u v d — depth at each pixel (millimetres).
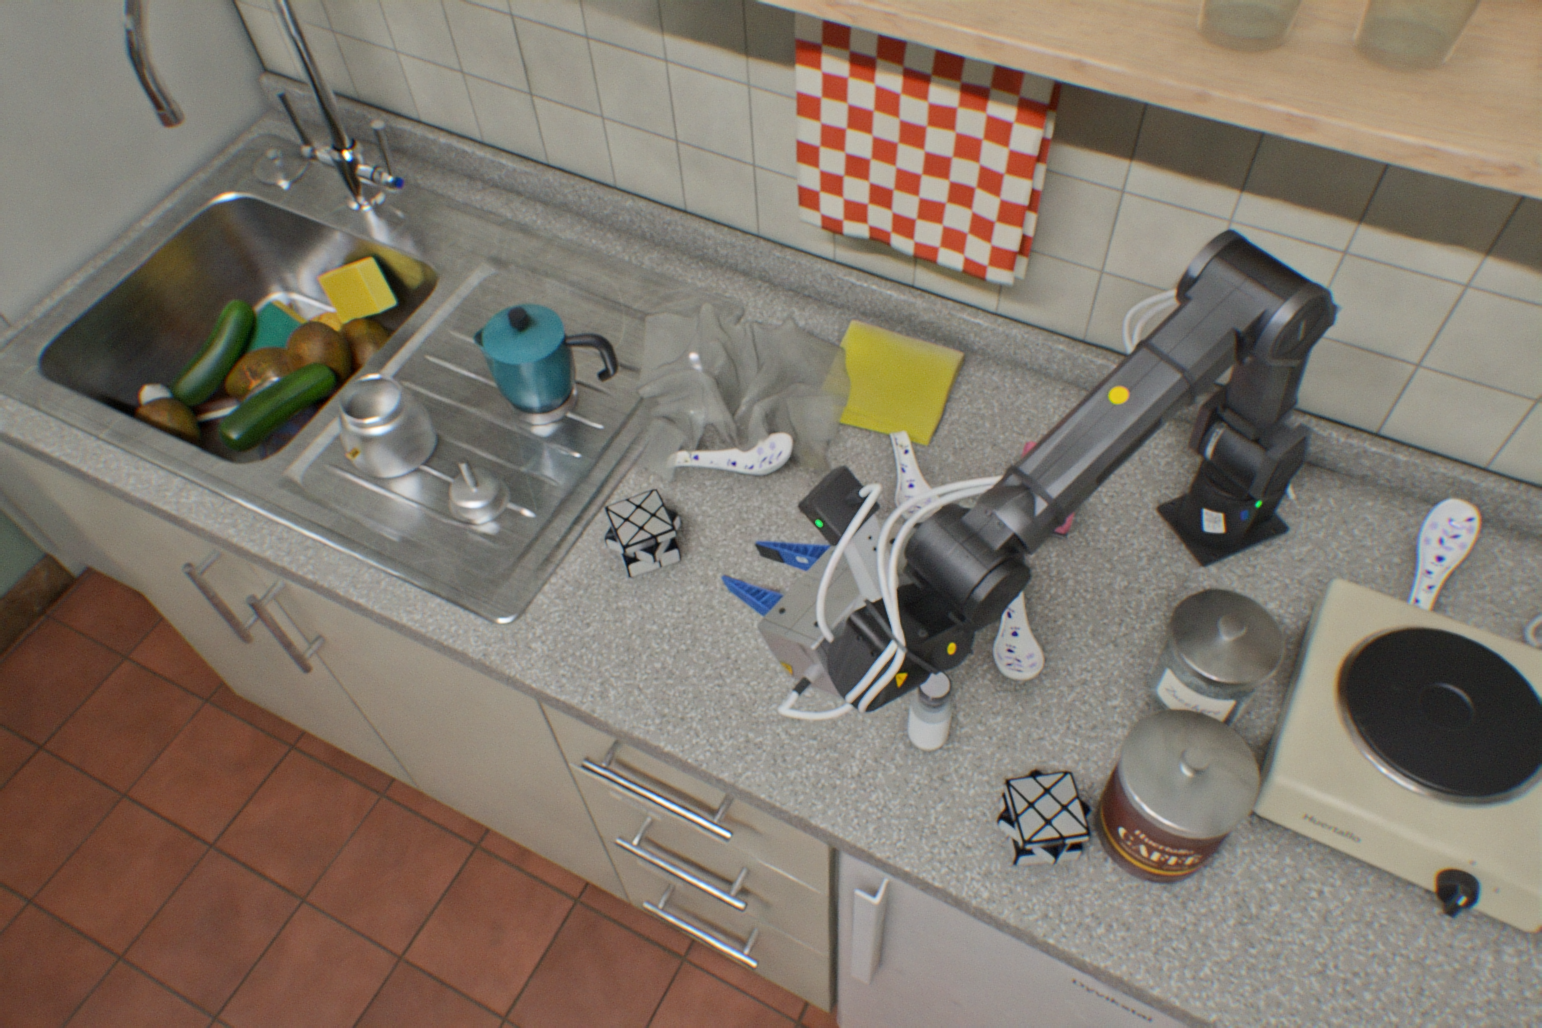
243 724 2117
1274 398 965
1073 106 1068
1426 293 1044
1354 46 810
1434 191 972
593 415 1317
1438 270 1022
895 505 1223
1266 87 790
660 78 1281
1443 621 1055
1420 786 965
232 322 1480
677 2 1193
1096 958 960
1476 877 941
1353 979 944
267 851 1982
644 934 1875
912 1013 1456
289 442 1443
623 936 1874
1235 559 1168
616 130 1376
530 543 1219
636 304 1405
